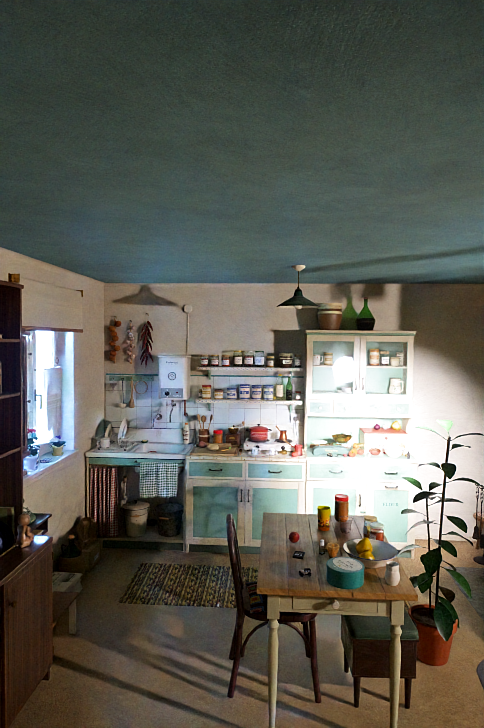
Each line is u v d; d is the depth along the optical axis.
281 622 2.644
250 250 3.096
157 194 1.926
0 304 2.729
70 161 1.578
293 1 0.826
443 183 1.761
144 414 5.006
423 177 1.699
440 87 1.100
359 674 2.584
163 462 4.446
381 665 2.580
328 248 3.005
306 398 4.574
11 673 2.361
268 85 1.098
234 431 4.796
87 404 4.601
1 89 1.127
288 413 4.904
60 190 1.887
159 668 2.910
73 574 3.802
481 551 4.588
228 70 1.039
